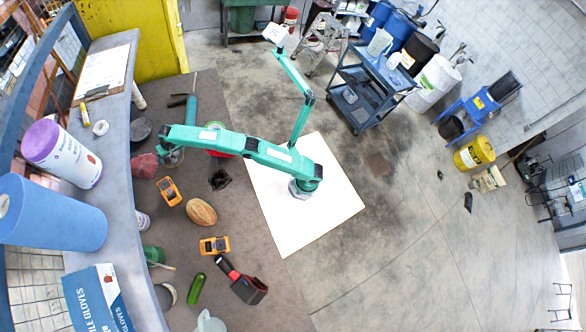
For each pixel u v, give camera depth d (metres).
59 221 0.214
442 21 2.619
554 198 2.639
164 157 0.741
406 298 1.674
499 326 1.699
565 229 2.940
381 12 3.125
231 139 0.689
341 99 2.478
